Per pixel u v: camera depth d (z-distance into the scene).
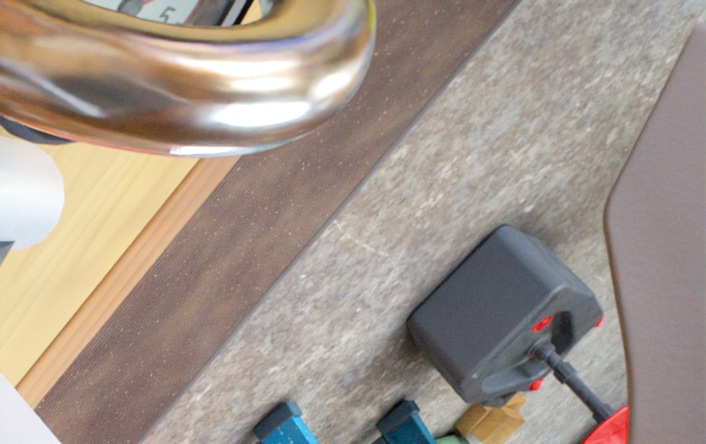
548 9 2.825
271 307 3.047
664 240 0.132
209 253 2.725
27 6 0.216
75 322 0.521
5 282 0.478
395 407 3.888
